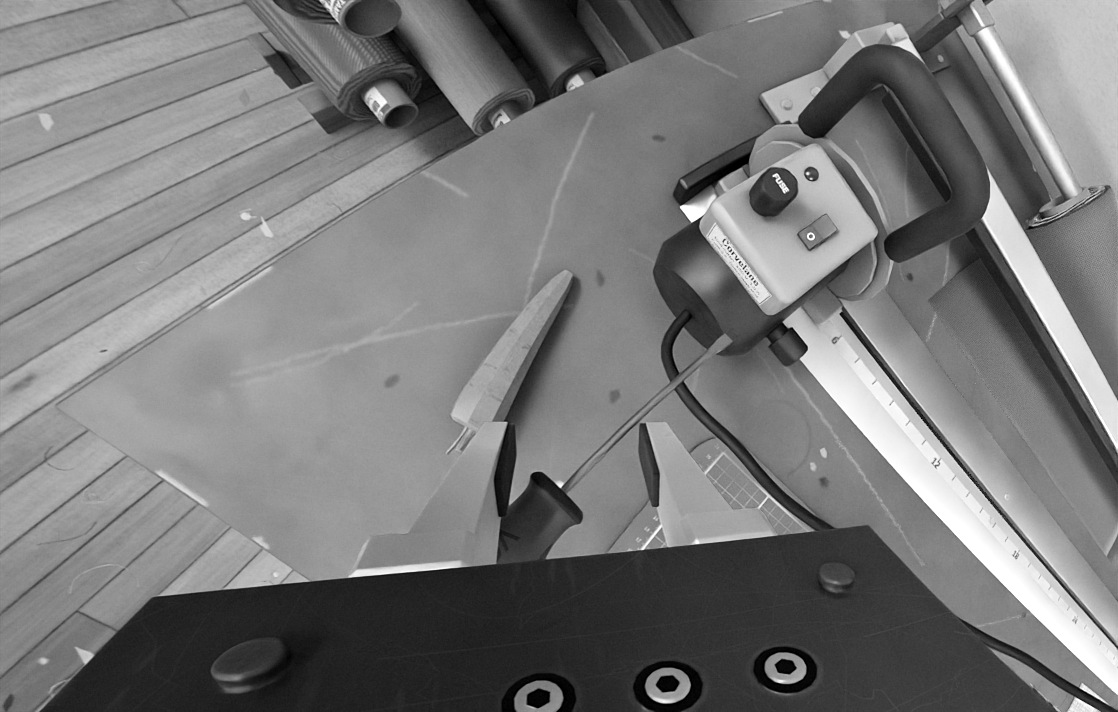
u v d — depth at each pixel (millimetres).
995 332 552
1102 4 403
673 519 91
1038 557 615
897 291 454
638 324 283
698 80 285
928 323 484
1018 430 586
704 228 219
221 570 290
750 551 75
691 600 60
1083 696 330
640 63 248
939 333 495
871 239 277
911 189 457
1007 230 404
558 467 245
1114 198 494
